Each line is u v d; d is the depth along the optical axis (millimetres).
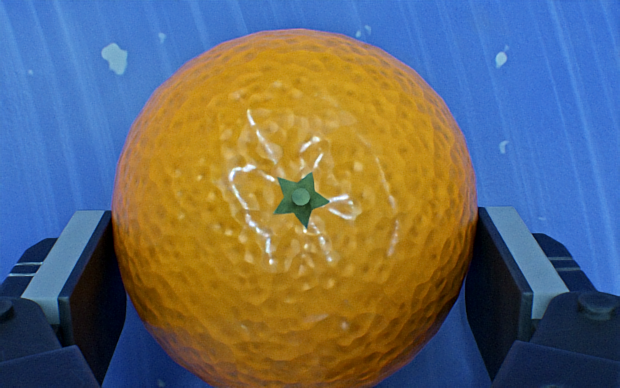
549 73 185
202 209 129
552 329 110
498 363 136
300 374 134
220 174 129
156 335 142
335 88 133
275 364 133
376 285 130
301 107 131
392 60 144
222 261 129
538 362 93
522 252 135
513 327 127
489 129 183
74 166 179
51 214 177
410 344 139
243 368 134
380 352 136
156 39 183
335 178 130
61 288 124
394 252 130
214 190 129
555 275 127
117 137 180
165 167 133
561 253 144
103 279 143
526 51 186
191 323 133
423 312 136
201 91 136
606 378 90
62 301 121
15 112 179
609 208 183
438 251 134
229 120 131
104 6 183
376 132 132
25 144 179
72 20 182
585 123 184
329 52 138
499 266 135
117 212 141
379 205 129
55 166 179
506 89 185
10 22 182
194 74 140
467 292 161
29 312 115
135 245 136
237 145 130
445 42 185
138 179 137
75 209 178
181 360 141
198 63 142
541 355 94
